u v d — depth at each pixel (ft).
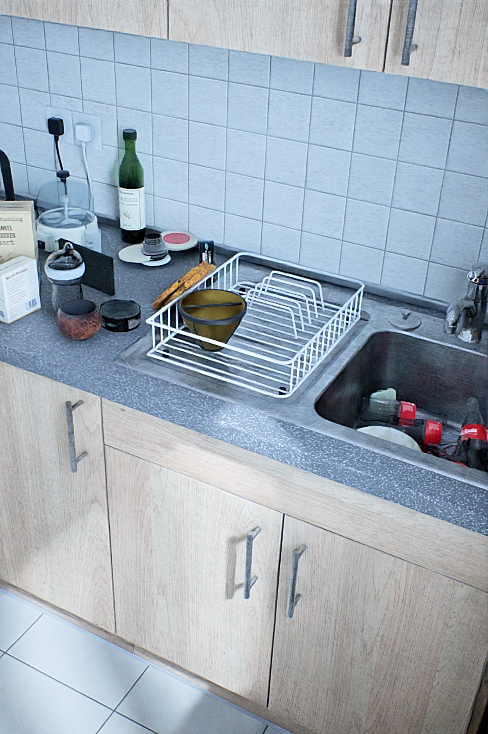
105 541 5.915
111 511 5.719
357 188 5.803
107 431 5.349
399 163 5.575
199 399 4.840
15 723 6.292
